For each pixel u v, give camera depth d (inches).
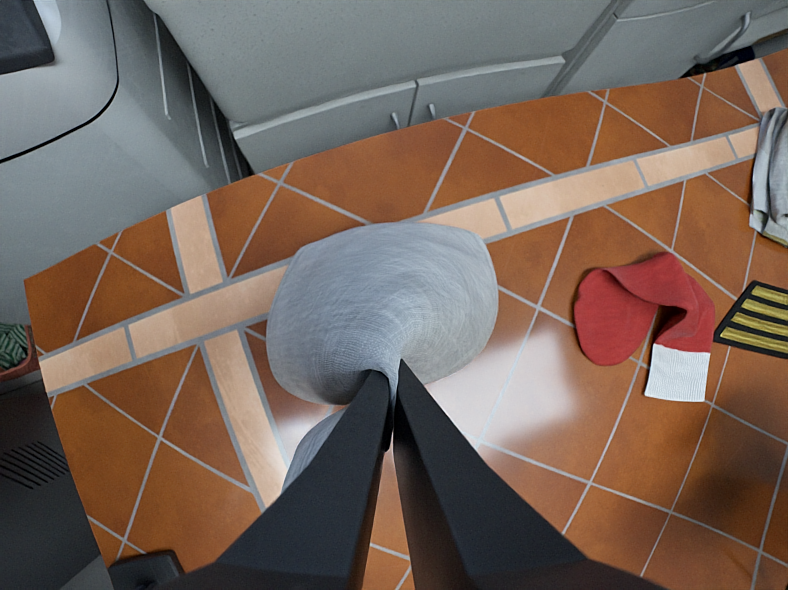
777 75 13.32
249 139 23.77
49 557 18.77
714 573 10.90
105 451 10.31
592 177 12.10
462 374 11.20
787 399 11.76
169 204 19.35
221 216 11.29
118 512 10.11
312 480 2.24
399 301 4.55
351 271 6.65
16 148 10.23
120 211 17.59
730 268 12.16
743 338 11.78
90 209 15.98
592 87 29.64
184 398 10.68
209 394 10.74
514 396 11.21
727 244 12.26
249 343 10.96
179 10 11.37
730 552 11.02
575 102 12.40
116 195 16.06
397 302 4.53
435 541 2.20
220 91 17.61
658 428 11.35
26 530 19.73
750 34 30.06
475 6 16.74
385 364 3.41
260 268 11.20
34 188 12.45
